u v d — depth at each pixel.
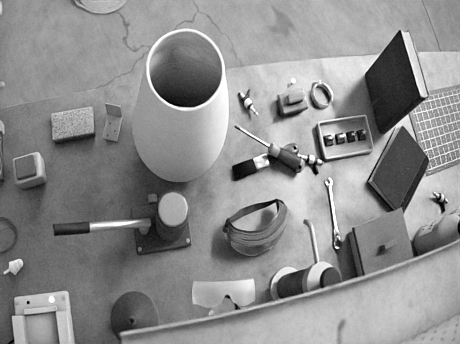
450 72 1.170
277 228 0.959
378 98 1.079
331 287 0.507
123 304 0.946
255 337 0.504
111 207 1.030
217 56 0.761
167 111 0.729
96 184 1.042
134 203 1.034
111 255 1.003
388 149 1.062
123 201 1.034
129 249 1.008
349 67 1.147
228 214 1.036
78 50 2.121
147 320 0.931
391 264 0.955
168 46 0.814
